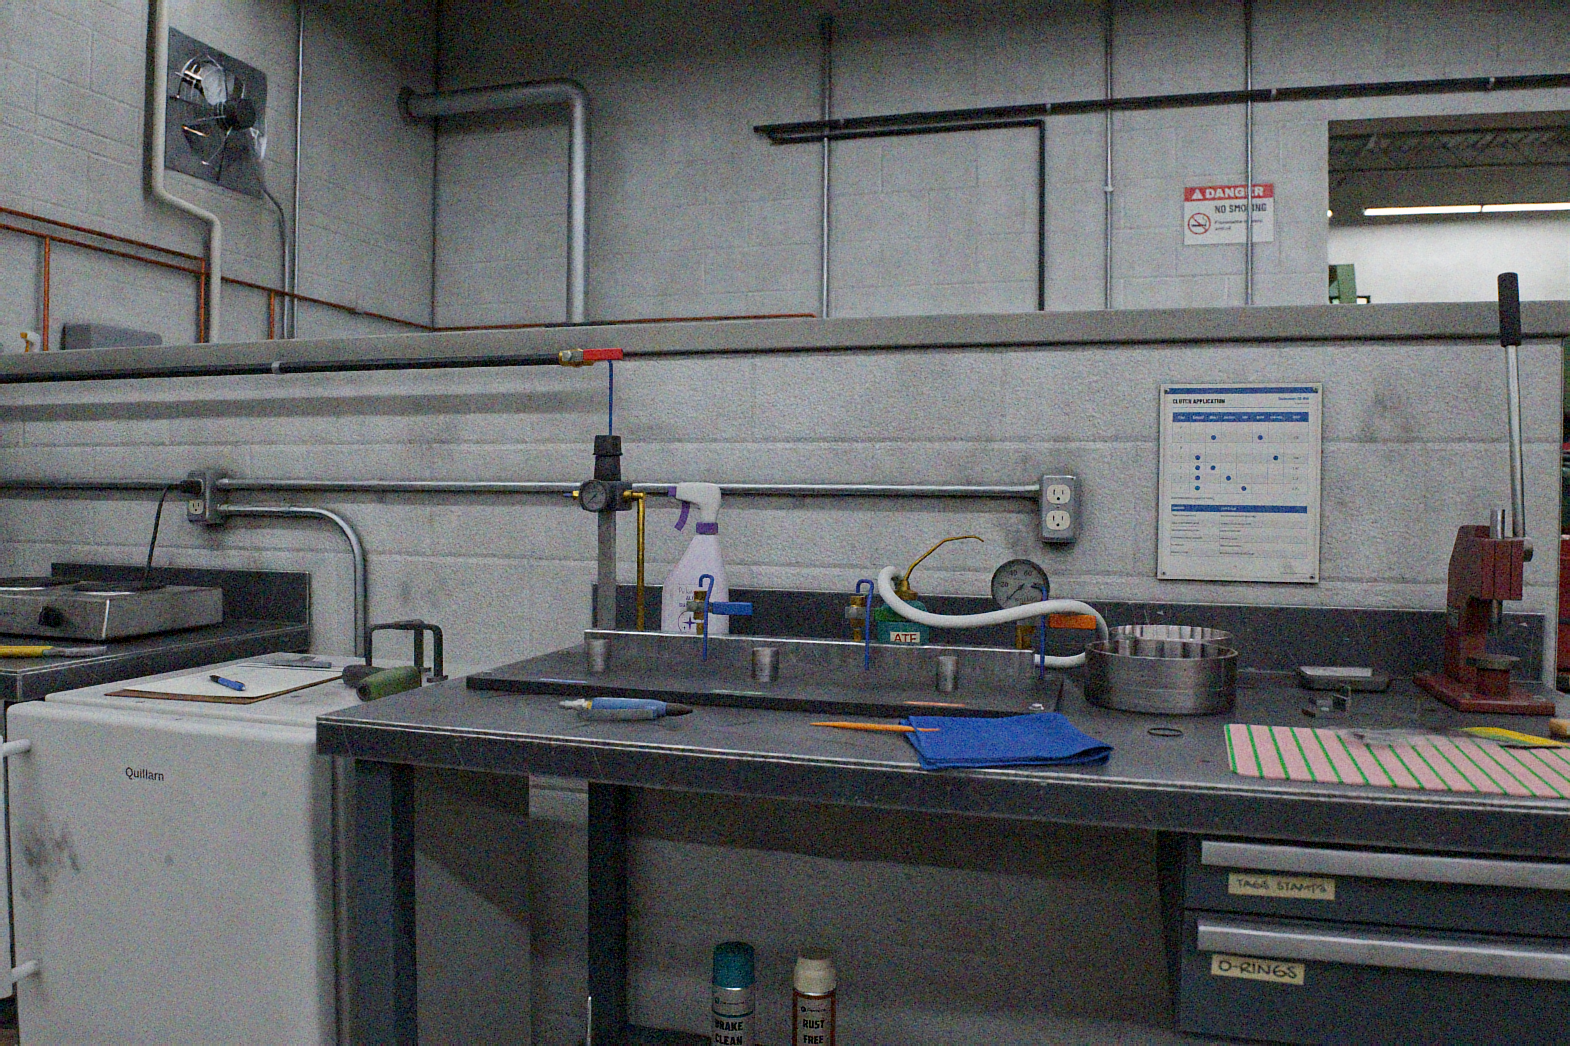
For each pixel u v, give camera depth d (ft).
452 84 18.046
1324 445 5.372
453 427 6.691
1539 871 3.083
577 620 6.486
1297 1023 3.344
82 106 11.729
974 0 15.709
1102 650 4.842
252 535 7.118
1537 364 5.097
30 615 6.051
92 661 5.439
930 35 15.888
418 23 17.582
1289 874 3.346
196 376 7.027
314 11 15.237
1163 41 15.008
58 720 4.695
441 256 18.148
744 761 3.709
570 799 6.520
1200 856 3.418
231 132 13.816
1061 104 15.202
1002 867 5.835
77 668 5.355
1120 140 15.196
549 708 4.402
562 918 6.551
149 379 7.336
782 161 16.528
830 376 6.045
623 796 6.287
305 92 15.133
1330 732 3.999
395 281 17.224
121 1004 4.635
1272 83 14.634
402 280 17.396
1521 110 13.801
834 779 3.625
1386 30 14.226
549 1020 6.588
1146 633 5.474
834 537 6.055
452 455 6.696
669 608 5.809
